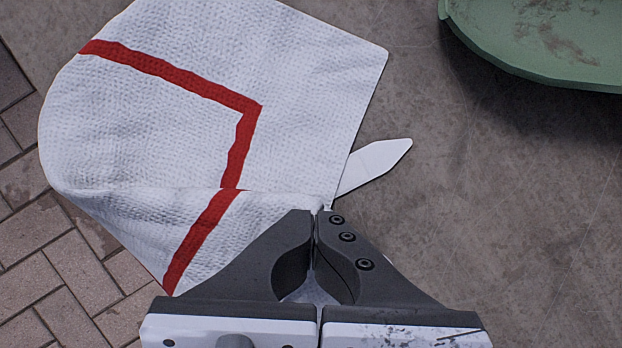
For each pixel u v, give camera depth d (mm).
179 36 180
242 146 192
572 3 187
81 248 1000
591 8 187
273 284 136
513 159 199
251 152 192
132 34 176
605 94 197
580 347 211
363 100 192
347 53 190
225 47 185
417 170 198
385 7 189
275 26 187
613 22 188
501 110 196
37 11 184
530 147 199
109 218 184
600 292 208
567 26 188
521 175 200
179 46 181
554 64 180
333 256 144
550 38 189
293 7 188
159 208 171
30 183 977
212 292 117
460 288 205
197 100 188
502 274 205
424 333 98
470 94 195
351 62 190
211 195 171
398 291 124
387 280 129
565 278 207
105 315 1020
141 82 183
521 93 196
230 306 100
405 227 201
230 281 122
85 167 183
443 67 193
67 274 1005
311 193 194
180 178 192
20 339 1018
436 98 195
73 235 996
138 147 190
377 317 101
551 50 186
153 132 189
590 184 202
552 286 207
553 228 204
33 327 1016
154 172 191
